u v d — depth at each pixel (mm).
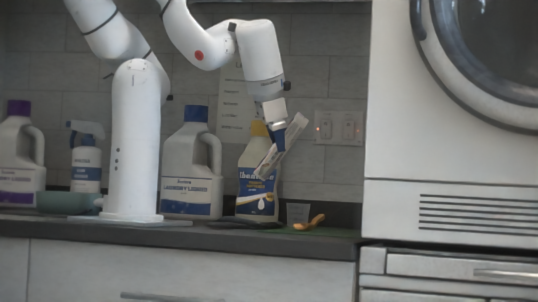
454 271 1703
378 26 1768
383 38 1765
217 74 2497
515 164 1688
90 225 1895
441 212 1722
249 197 2343
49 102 2630
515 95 1652
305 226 2008
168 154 2391
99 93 2589
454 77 1682
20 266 1950
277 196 2365
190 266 1848
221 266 1831
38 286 1937
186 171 2367
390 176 1749
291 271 1792
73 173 2461
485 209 1701
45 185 2602
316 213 2389
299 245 1775
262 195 2339
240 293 1818
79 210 2239
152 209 1999
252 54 1917
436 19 1693
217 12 2506
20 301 1946
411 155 1740
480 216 1703
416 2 1659
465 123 1716
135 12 2571
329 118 2399
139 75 1972
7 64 2672
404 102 1748
